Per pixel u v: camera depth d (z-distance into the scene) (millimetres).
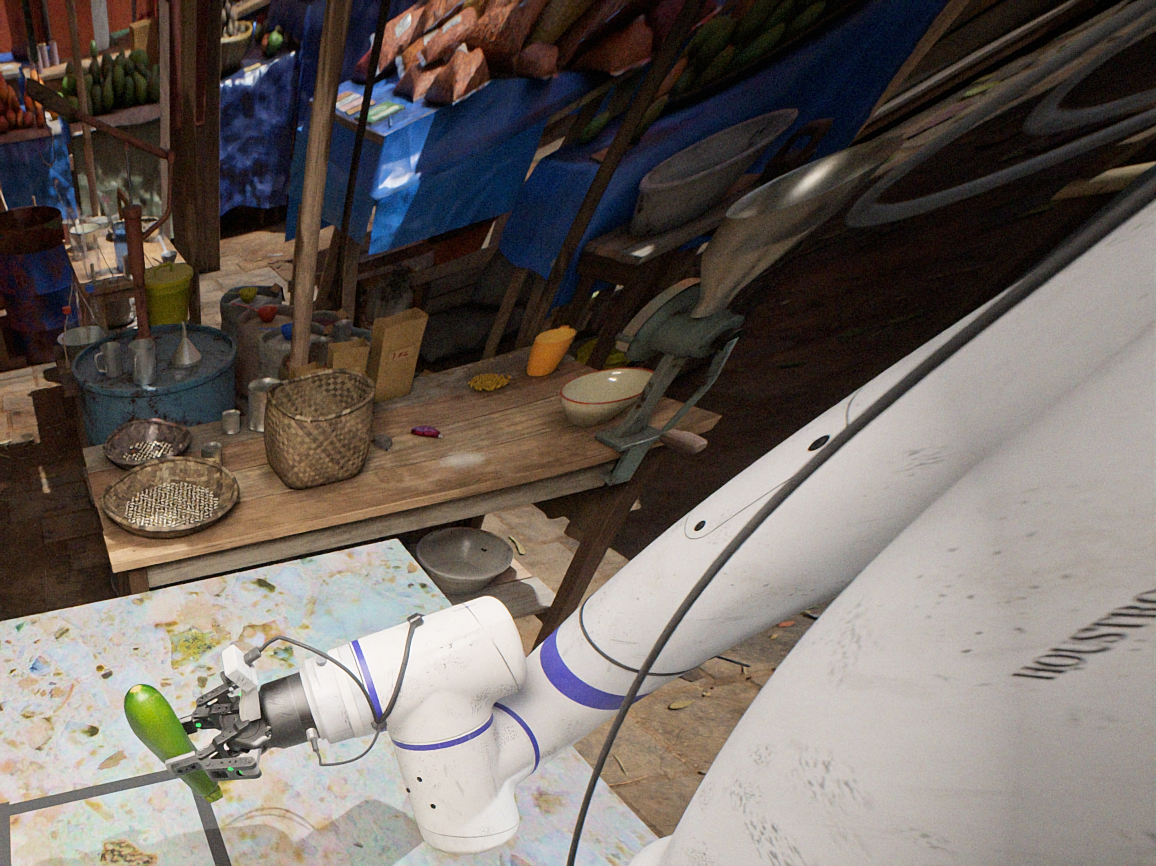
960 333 294
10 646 1379
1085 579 325
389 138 3322
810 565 498
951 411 445
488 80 3291
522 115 3418
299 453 1669
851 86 3221
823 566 497
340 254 3235
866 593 368
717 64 3179
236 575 1458
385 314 3831
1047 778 355
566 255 2020
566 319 3348
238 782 1077
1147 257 420
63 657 1337
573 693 655
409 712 647
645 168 3133
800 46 3179
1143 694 333
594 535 1937
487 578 2175
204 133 5148
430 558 2372
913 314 3307
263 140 5953
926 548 351
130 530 1678
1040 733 347
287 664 1251
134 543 1683
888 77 3247
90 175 4397
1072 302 428
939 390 447
